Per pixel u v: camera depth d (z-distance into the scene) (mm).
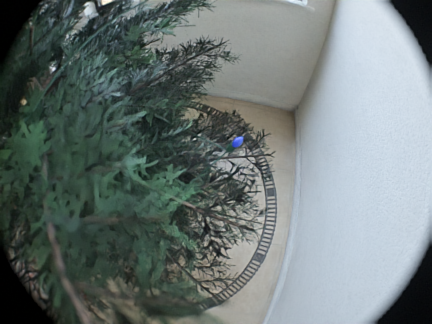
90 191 105
